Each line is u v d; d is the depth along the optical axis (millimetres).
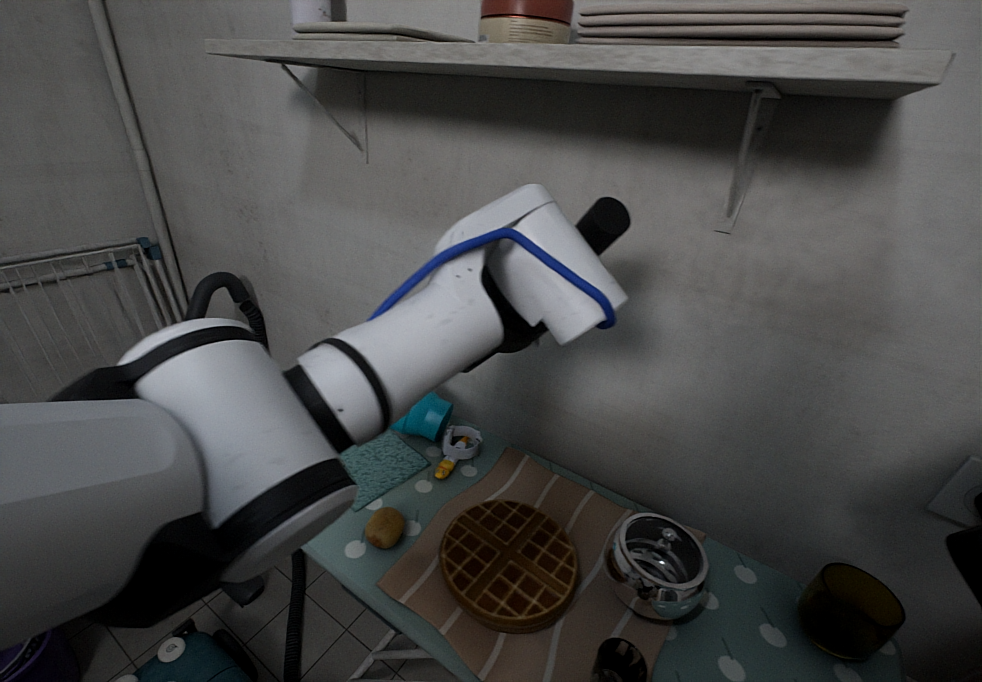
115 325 1265
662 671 490
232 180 1048
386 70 658
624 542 535
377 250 868
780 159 473
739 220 515
